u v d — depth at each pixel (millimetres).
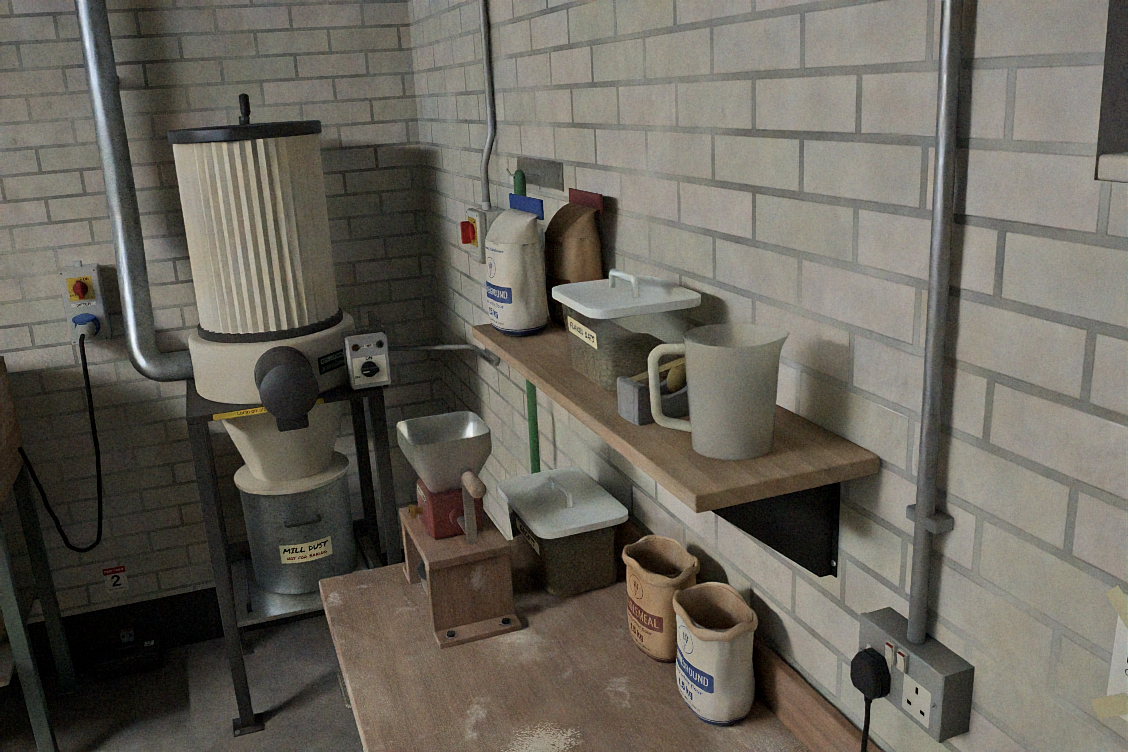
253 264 2613
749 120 1303
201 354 2693
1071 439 871
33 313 2931
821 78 1140
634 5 1574
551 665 1598
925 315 1033
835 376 1205
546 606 1783
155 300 3047
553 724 1447
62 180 2868
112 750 2812
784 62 1206
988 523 988
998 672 1004
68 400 3029
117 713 2989
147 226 2985
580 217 1752
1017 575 959
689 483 1090
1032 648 953
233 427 2792
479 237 2386
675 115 1499
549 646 1654
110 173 2783
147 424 3133
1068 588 899
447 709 1497
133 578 3241
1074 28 802
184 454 3199
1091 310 830
